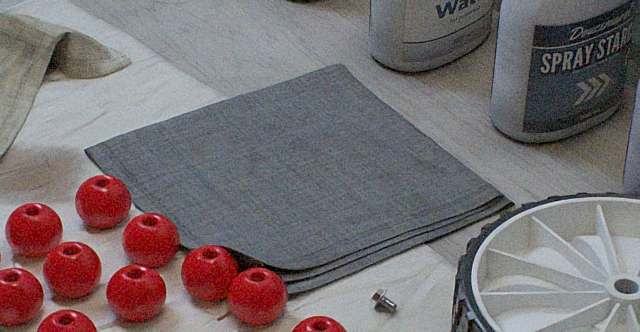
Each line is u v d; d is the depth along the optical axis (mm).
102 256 1059
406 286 1044
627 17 1143
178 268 1052
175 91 1199
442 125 1179
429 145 1149
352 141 1154
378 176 1124
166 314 1020
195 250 1025
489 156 1152
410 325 1017
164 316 1018
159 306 1008
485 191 1109
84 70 1207
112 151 1134
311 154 1138
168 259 1046
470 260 1005
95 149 1135
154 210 1092
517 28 1118
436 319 1022
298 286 1036
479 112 1192
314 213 1090
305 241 1069
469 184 1116
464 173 1124
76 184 1115
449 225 1090
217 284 1016
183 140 1147
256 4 1294
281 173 1121
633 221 1059
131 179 1116
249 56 1239
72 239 1071
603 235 1038
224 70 1224
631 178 1088
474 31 1237
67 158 1137
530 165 1145
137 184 1112
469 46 1242
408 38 1206
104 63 1217
